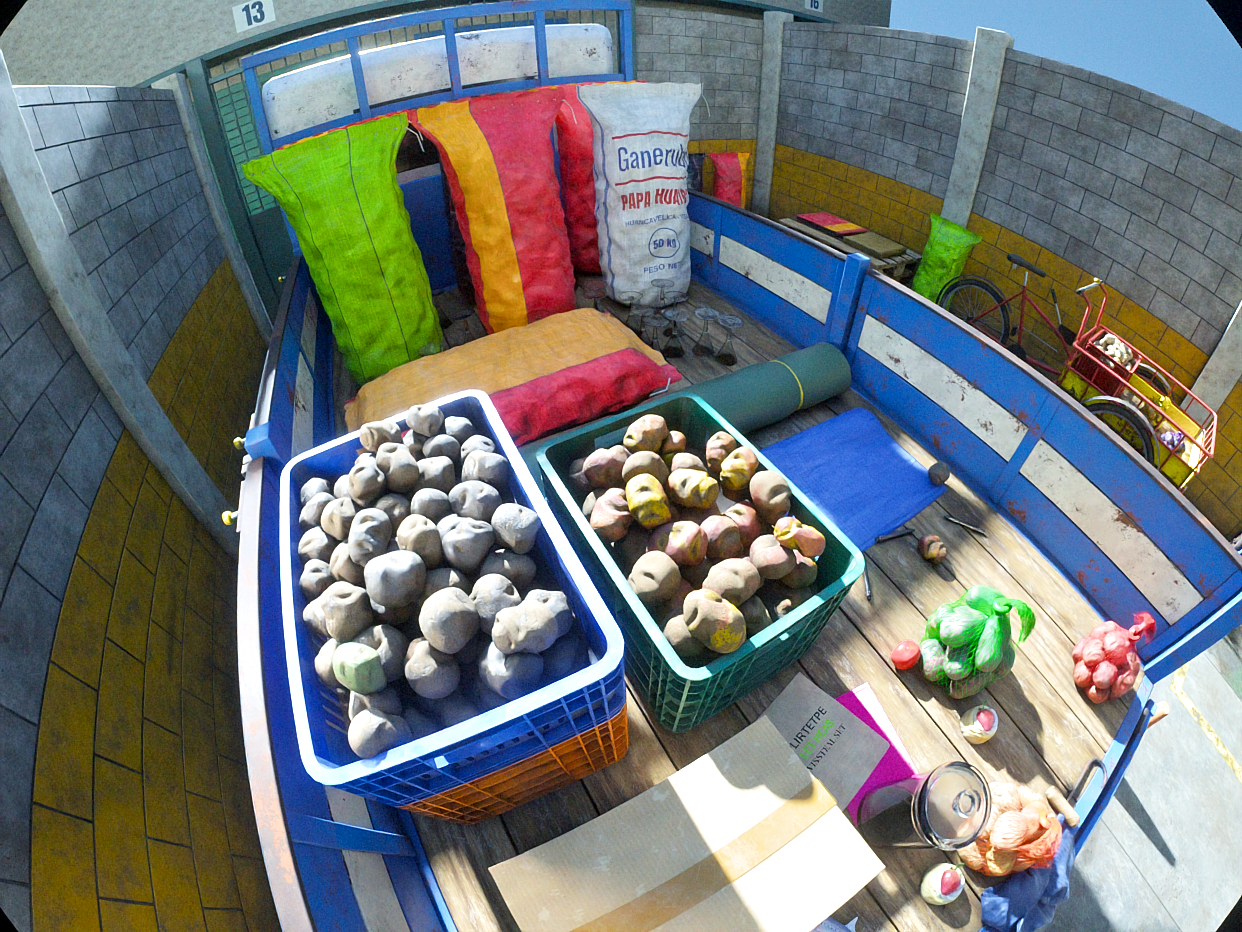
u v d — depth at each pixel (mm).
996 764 677
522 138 1274
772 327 1798
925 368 1231
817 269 1465
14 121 547
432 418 699
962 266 3189
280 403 1001
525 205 1369
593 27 1721
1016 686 783
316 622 492
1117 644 664
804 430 1346
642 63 3751
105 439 1203
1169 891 664
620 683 514
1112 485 780
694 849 505
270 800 383
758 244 1667
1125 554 771
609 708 540
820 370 1361
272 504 772
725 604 603
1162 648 676
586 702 478
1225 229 1264
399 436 698
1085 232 2273
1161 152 1452
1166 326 1933
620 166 1475
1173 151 1370
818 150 4261
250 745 425
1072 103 1856
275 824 365
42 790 457
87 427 1099
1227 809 751
